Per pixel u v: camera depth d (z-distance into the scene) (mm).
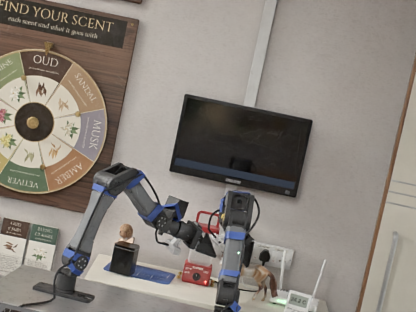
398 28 4085
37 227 4196
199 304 3826
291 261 4171
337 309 4226
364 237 4188
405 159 3974
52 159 4139
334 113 4131
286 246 4200
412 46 4092
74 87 4103
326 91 4122
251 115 4078
